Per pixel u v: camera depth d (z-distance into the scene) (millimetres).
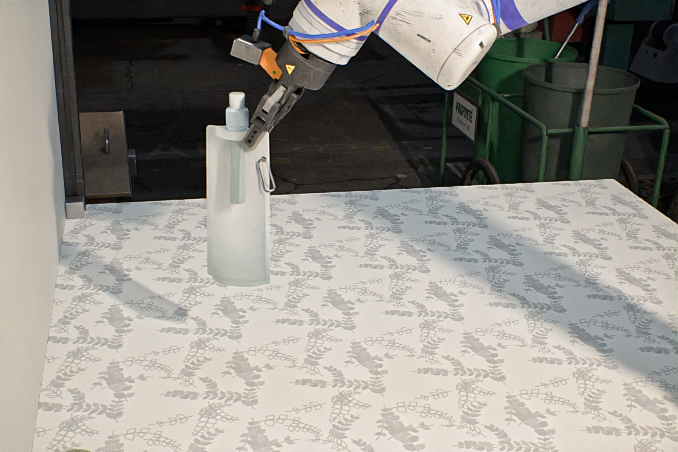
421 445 1220
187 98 5488
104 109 5219
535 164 3166
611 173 3145
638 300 1637
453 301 1611
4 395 991
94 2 6157
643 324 1554
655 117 3098
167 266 1705
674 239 1903
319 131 4950
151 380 1345
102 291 1603
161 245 1792
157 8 6274
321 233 1872
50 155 1654
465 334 1503
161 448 1196
